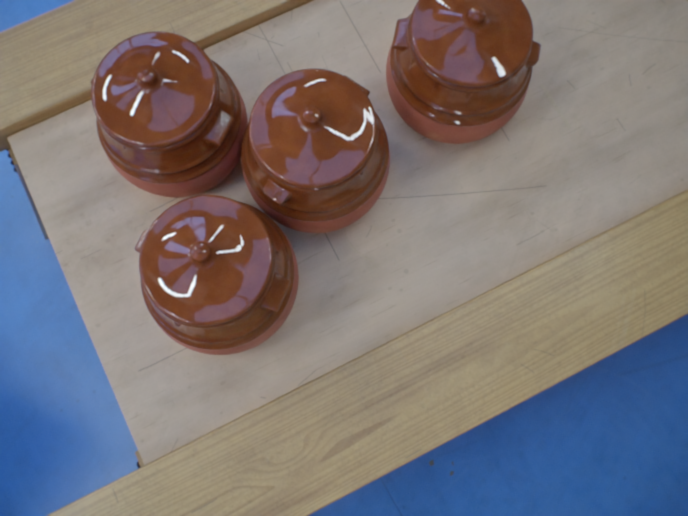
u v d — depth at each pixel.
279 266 1.089
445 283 1.255
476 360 1.193
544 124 1.327
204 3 1.351
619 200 1.292
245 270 1.026
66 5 1.349
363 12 1.381
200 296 1.016
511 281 1.225
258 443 1.160
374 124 1.087
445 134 1.230
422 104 1.191
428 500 1.767
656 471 1.786
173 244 1.030
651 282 1.226
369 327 1.236
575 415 1.818
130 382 1.212
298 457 1.155
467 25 1.099
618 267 1.232
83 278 1.254
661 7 1.386
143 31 1.337
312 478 1.147
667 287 1.224
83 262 1.261
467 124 1.195
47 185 1.295
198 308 1.016
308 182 1.064
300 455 1.156
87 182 1.297
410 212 1.285
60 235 1.273
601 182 1.300
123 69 1.097
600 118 1.330
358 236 1.274
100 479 1.776
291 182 1.065
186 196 1.247
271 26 1.373
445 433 1.165
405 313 1.242
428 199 1.291
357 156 1.073
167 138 1.080
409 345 1.199
